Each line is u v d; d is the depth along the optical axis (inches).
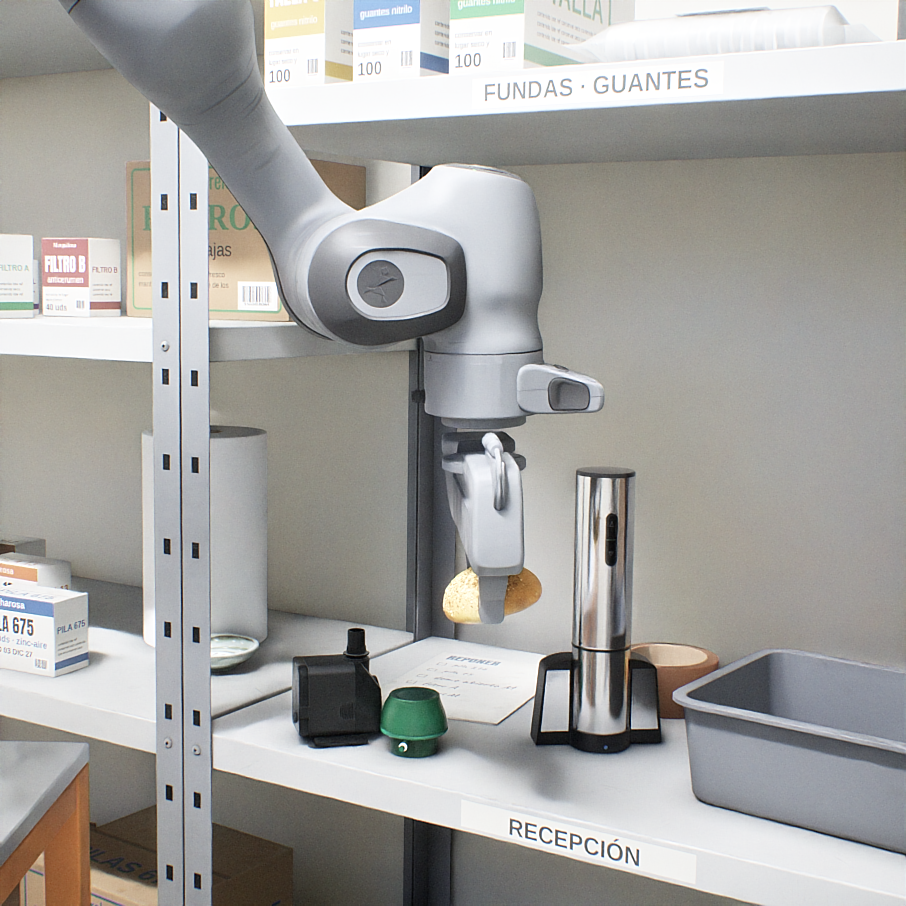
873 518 53.86
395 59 44.73
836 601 54.89
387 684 55.98
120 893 56.97
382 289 37.83
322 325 38.51
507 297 39.19
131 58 36.15
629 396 58.76
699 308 56.80
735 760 42.68
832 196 53.61
